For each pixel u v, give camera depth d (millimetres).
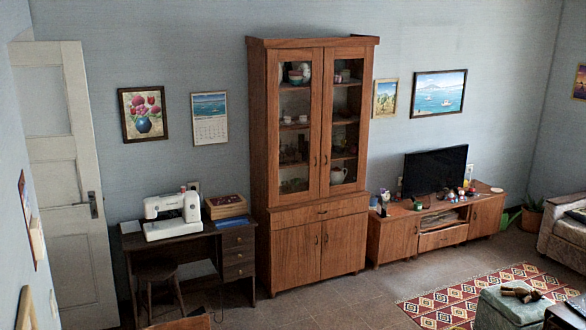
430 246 4161
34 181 2813
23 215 1384
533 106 4798
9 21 1708
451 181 4300
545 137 4885
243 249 3300
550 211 4079
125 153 3142
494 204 4369
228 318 3408
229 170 3519
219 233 3157
